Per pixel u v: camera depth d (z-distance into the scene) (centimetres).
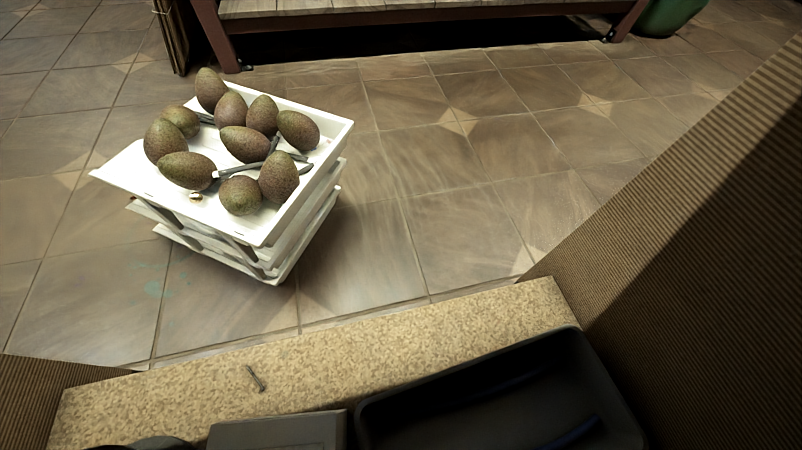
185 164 42.9
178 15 96.2
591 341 39.4
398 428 33.1
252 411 33.5
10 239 66.6
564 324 36.9
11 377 28.9
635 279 31.4
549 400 35.4
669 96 114.5
